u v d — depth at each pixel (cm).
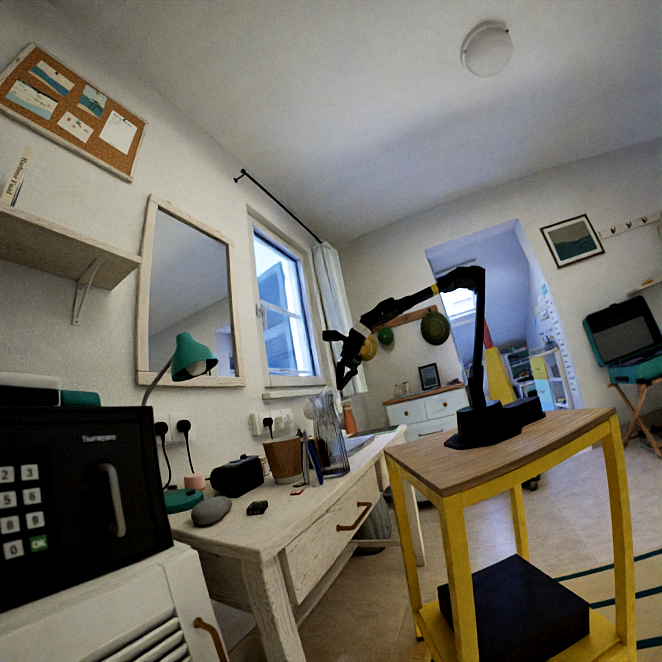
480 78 122.5
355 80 123.7
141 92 92.6
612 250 169.0
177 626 22.7
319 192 210.8
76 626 13.6
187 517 43.2
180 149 113.0
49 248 45.8
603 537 70.0
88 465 25.2
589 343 171.5
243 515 43.5
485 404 60.7
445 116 151.5
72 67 59.6
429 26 94.1
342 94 131.6
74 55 59.8
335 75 119.5
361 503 59.8
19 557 14.0
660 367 102.8
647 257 151.6
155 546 28.4
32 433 20.4
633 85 104.6
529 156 188.7
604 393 158.8
